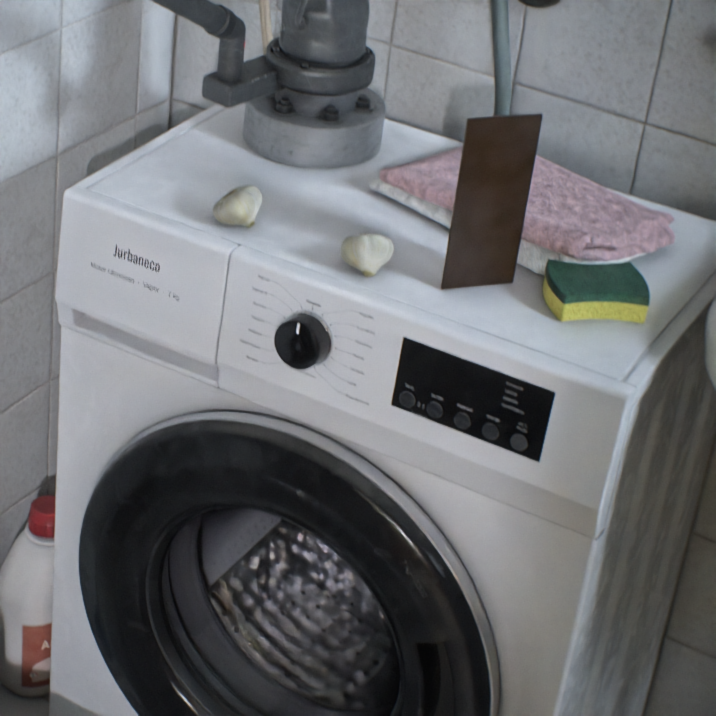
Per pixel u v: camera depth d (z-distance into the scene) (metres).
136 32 2.121
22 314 2.129
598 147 1.930
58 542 2.024
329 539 1.742
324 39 1.838
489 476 1.656
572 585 1.666
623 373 1.580
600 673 1.861
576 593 1.667
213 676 1.994
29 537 2.160
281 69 1.862
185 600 2.017
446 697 1.791
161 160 1.875
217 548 2.116
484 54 1.963
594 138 1.929
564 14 1.891
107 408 1.895
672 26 1.829
